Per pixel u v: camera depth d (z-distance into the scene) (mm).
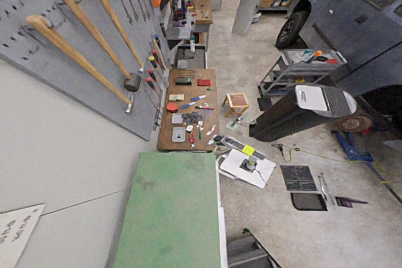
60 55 288
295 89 1209
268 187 1791
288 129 1473
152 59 768
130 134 643
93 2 375
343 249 1480
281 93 2410
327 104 1125
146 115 798
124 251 435
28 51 233
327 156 1993
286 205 1688
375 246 1491
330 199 1718
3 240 217
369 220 1608
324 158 1979
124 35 462
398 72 1331
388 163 1939
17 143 235
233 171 1126
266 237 1534
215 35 3654
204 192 519
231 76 2853
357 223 1594
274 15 4212
